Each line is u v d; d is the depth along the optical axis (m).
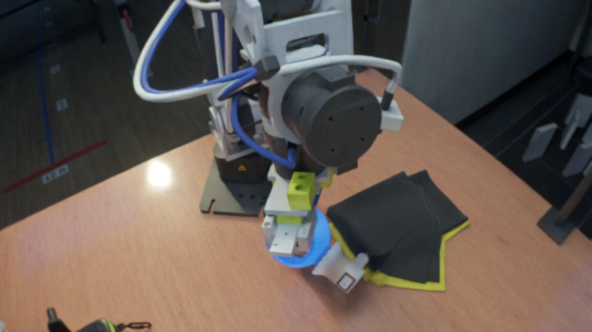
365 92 0.249
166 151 1.908
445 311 0.492
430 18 1.196
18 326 0.472
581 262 0.519
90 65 2.610
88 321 0.490
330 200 0.645
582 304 0.466
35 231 0.604
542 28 1.883
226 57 0.386
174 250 0.582
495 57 1.691
